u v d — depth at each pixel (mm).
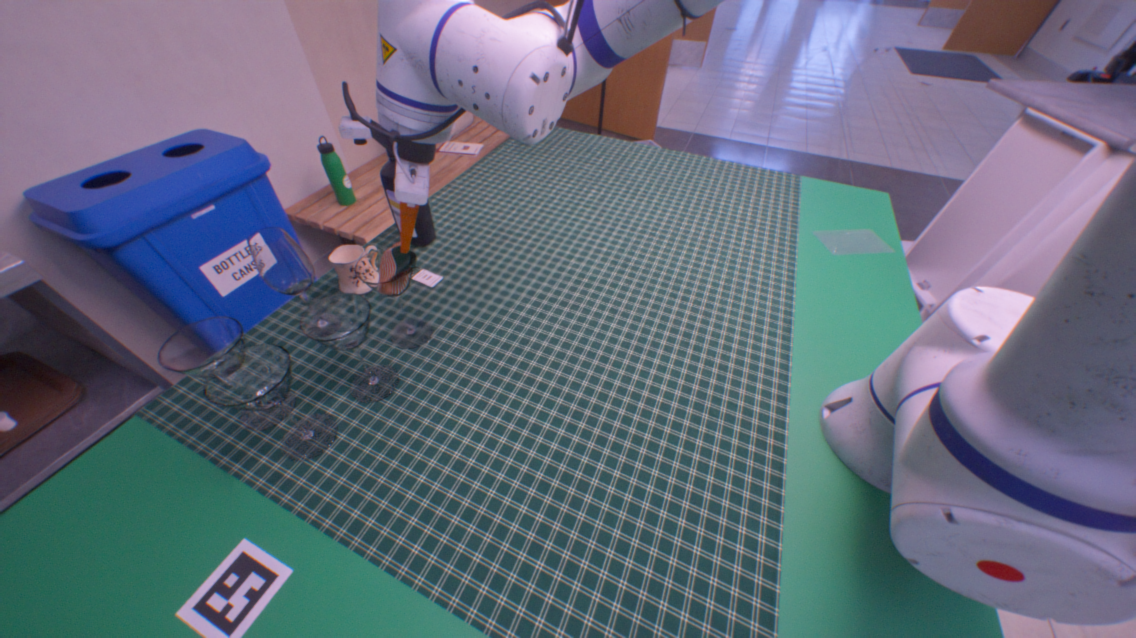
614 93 3136
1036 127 1363
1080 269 260
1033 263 1325
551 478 610
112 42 1074
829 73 4728
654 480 611
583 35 447
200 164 1097
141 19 1111
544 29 425
